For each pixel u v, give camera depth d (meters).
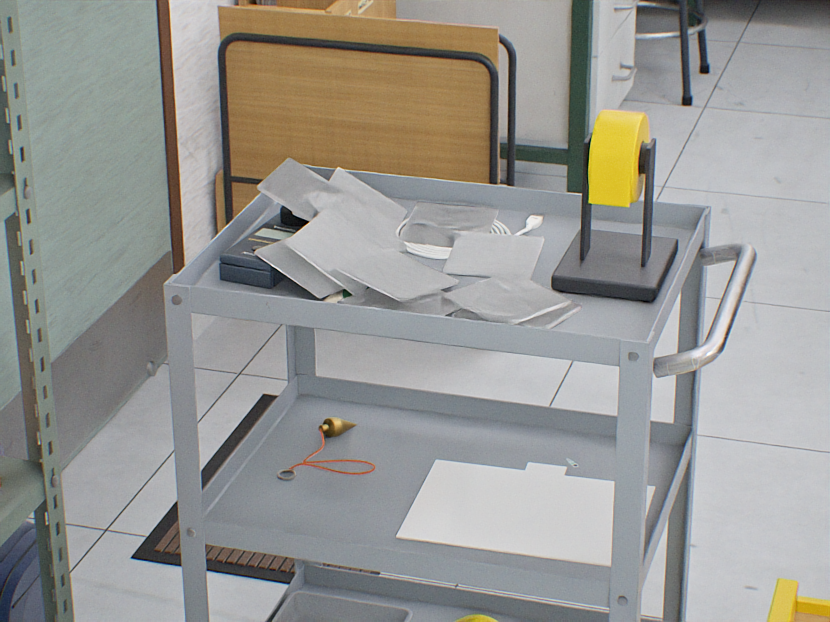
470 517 2.364
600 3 4.289
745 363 3.802
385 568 2.261
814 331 3.930
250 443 2.506
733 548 3.190
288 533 2.281
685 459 2.463
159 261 3.719
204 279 2.273
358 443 2.539
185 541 2.325
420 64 3.675
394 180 2.495
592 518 2.361
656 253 2.279
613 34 4.477
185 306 2.192
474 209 2.424
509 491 2.420
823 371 3.769
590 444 2.533
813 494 3.346
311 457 2.506
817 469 3.424
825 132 4.995
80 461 3.465
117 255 3.536
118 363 3.592
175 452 2.277
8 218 2.307
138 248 3.622
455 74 3.664
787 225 4.435
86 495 3.357
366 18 3.663
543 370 3.779
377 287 2.191
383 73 3.706
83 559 3.171
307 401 2.646
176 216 3.764
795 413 3.613
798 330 3.935
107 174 3.455
